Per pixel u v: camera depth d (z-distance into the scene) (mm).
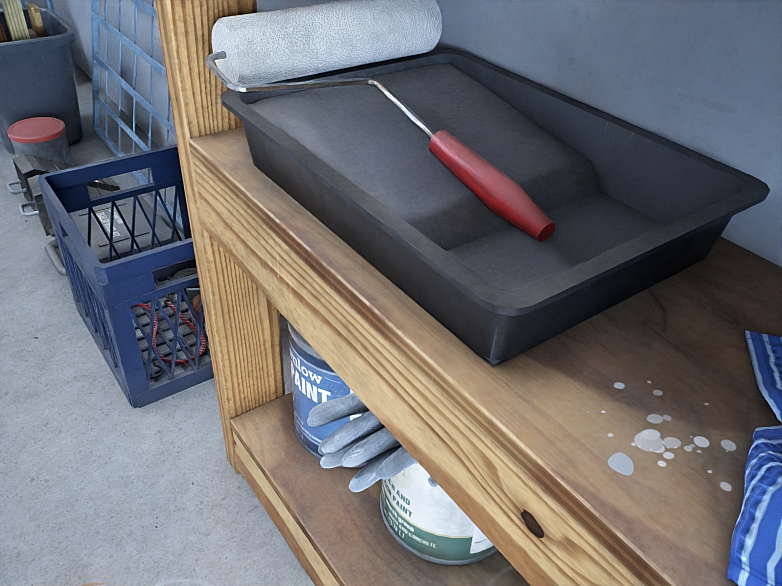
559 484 369
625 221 585
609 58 616
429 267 445
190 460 1032
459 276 403
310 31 621
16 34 1691
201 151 669
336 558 777
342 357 554
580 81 650
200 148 671
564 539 383
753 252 564
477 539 753
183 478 1006
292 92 648
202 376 1158
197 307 1276
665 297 505
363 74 687
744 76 523
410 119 639
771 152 525
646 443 390
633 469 375
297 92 645
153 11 1454
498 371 433
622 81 612
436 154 577
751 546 324
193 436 1070
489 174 538
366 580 757
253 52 594
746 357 455
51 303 1319
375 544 793
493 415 403
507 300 386
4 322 1268
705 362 449
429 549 767
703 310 494
